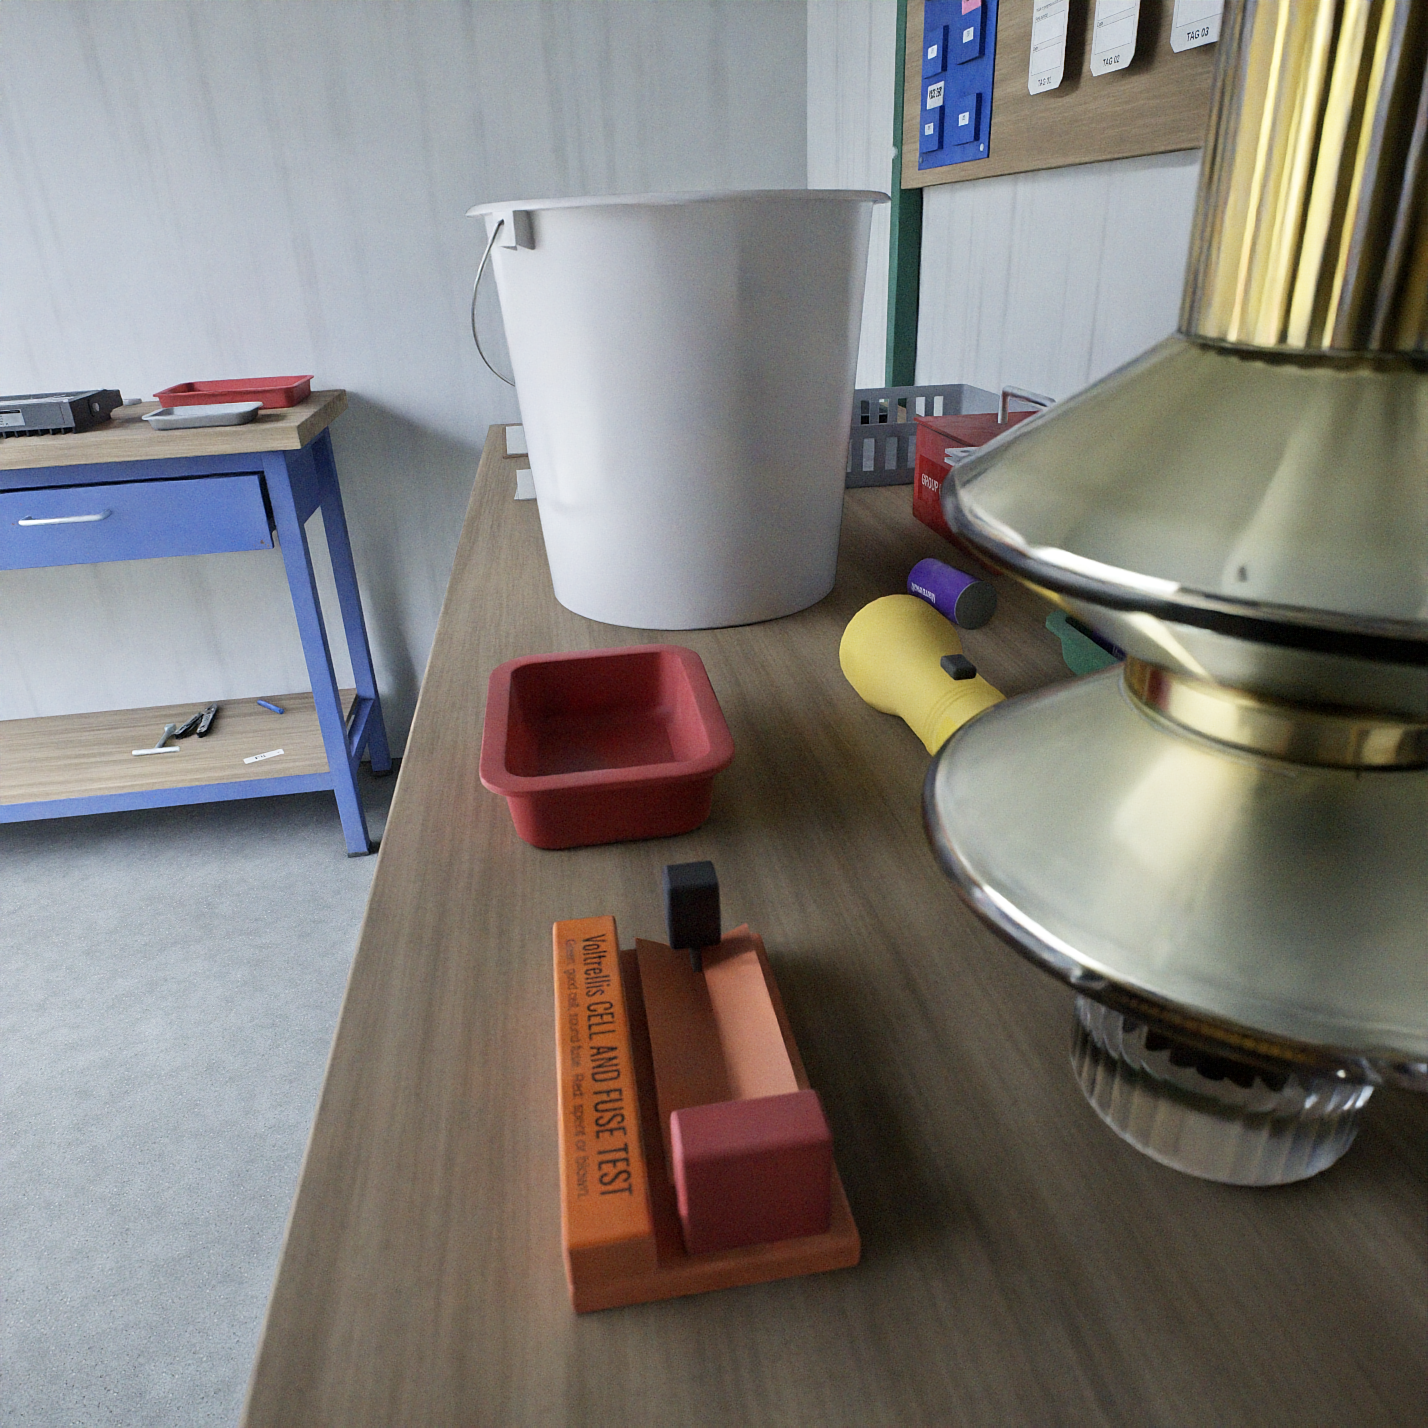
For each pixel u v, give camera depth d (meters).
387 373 2.119
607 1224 0.241
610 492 0.641
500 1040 0.335
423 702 0.586
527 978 0.363
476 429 2.196
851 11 1.707
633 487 0.633
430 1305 0.250
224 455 1.727
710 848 0.437
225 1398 1.094
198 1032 1.625
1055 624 0.586
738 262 0.569
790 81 2.012
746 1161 0.237
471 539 0.909
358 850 2.082
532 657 0.537
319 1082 1.520
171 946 1.831
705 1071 0.305
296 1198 0.281
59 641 2.237
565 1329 0.244
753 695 0.581
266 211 1.958
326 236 1.994
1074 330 1.094
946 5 1.235
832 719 0.549
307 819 2.231
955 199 1.367
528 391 0.653
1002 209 1.233
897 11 1.398
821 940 0.378
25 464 1.639
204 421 1.690
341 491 2.204
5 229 1.896
